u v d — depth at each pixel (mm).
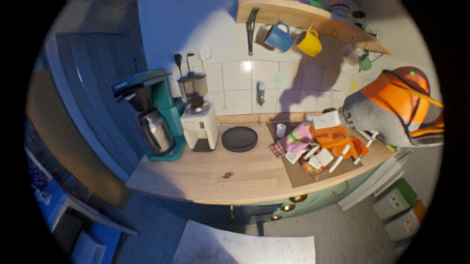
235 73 515
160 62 465
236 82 542
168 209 511
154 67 475
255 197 296
